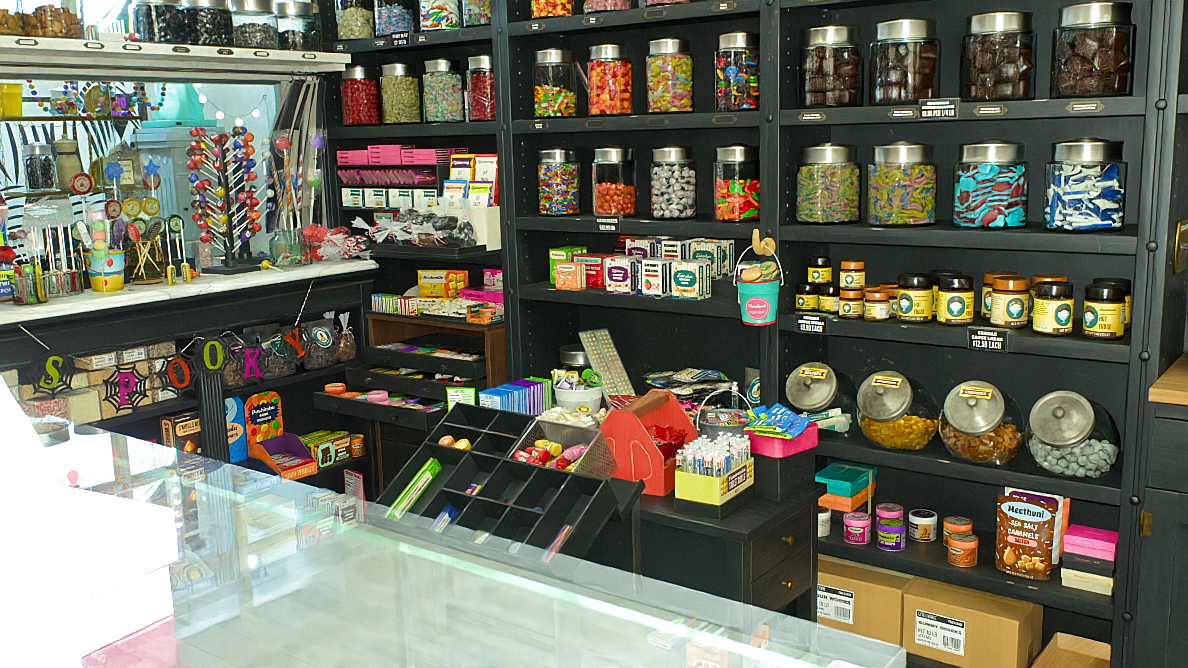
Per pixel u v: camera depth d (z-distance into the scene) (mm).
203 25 3327
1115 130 2601
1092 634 2828
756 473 2778
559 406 3208
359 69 3777
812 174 2794
